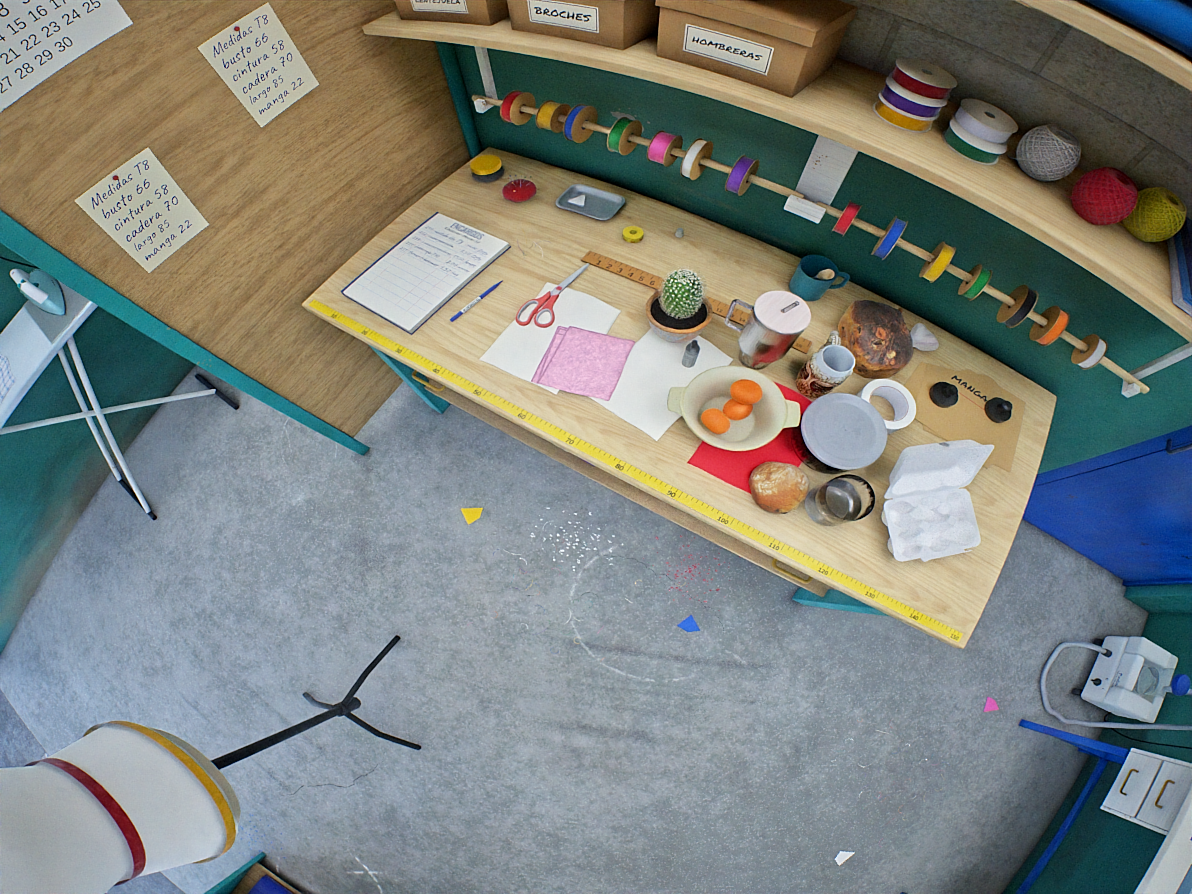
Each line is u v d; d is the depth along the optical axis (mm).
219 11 483
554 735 1385
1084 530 1359
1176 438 817
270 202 836
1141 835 796
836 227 699
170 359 1751
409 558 1595
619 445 888
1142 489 1019
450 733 1387
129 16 387
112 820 382
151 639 1473
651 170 1037
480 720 1404
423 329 983
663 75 548
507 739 1381
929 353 943
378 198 1077
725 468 868
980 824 1169
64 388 1359
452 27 625
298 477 1700
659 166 1013
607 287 1006
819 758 1323
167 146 583
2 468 1229
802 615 1501
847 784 1281
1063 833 1005
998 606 1467
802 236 992
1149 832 781
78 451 1527
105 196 546
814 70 517
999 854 1108
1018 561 1519
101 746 491
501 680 1452
